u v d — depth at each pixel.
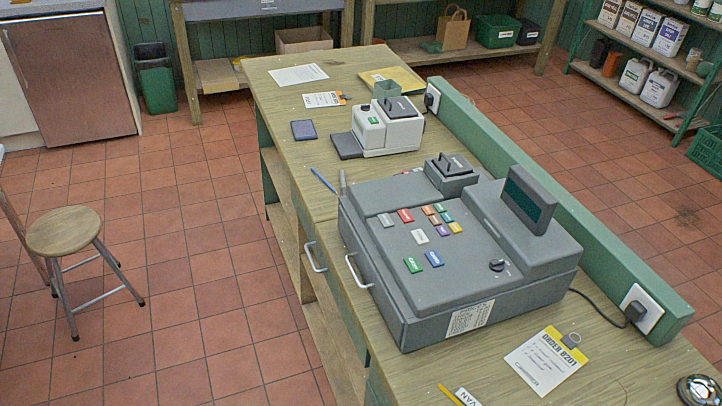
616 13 3.727
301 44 3.325
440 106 1.677
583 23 3.936
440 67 4.208
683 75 3.217
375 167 1.469
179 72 3.570
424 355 0.981
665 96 3.520
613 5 3.733
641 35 3.559
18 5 2.430
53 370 1.864
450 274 0.966
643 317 1.019
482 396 0.918
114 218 2.545
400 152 1.539
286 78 1.889
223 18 2.919
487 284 0.950
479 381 0.942
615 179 3.061
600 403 0.916
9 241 2.375
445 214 1.096
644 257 2.528
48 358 1.902
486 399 0.913
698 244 2.628
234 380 1.883
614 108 3.811
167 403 1.794
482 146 1.486
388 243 1.024
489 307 0.985
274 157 2.233
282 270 2.333
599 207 2.833
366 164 1.479
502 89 3.948
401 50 3.852
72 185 2.734
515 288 0.985
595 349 1.010
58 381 1.830
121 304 2.127
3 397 1.764
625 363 0.987
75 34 2.593
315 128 1.622
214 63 3.492
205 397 1.822
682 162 3.262
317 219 1.278
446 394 0.916
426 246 1.023
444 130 1.656
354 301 1.077
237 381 1.881
